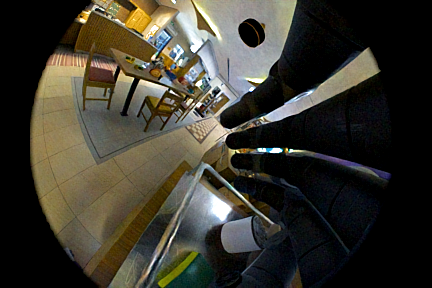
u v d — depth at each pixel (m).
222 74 5.652
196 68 3.743
